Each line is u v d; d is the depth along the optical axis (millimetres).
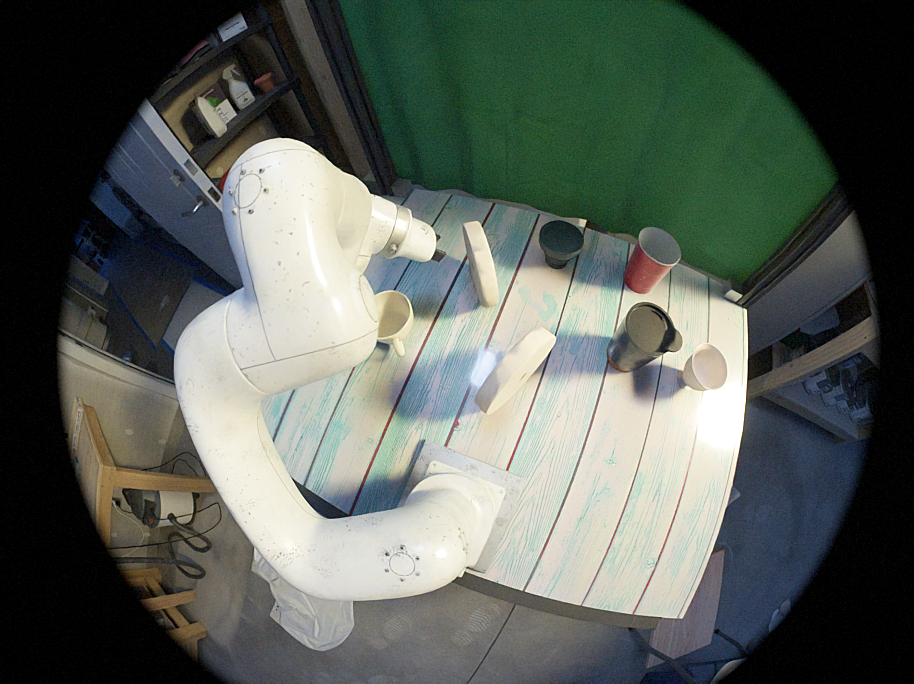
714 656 680
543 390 512
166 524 950
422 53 359
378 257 643
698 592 865
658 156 396
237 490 166
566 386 511
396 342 509
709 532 384
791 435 1052
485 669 884
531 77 358
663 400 482
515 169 569
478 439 495
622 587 378
